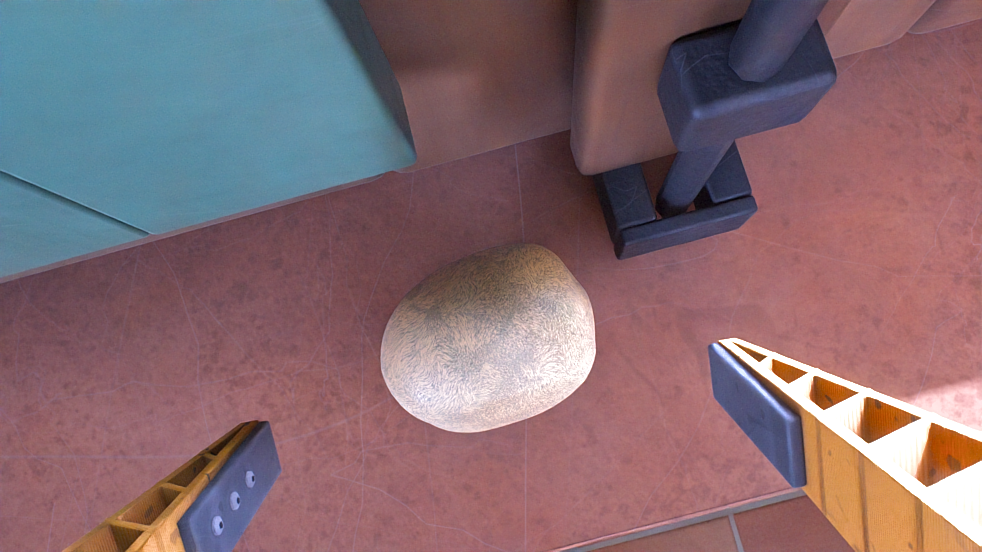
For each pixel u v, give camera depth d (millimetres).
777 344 177
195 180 93
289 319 188
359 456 180
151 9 59
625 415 177
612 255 185
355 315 187
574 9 106
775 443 90
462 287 140
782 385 92
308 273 190
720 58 96
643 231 154
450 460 178
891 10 135
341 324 187
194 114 77
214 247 193
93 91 68
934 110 185
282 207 194
